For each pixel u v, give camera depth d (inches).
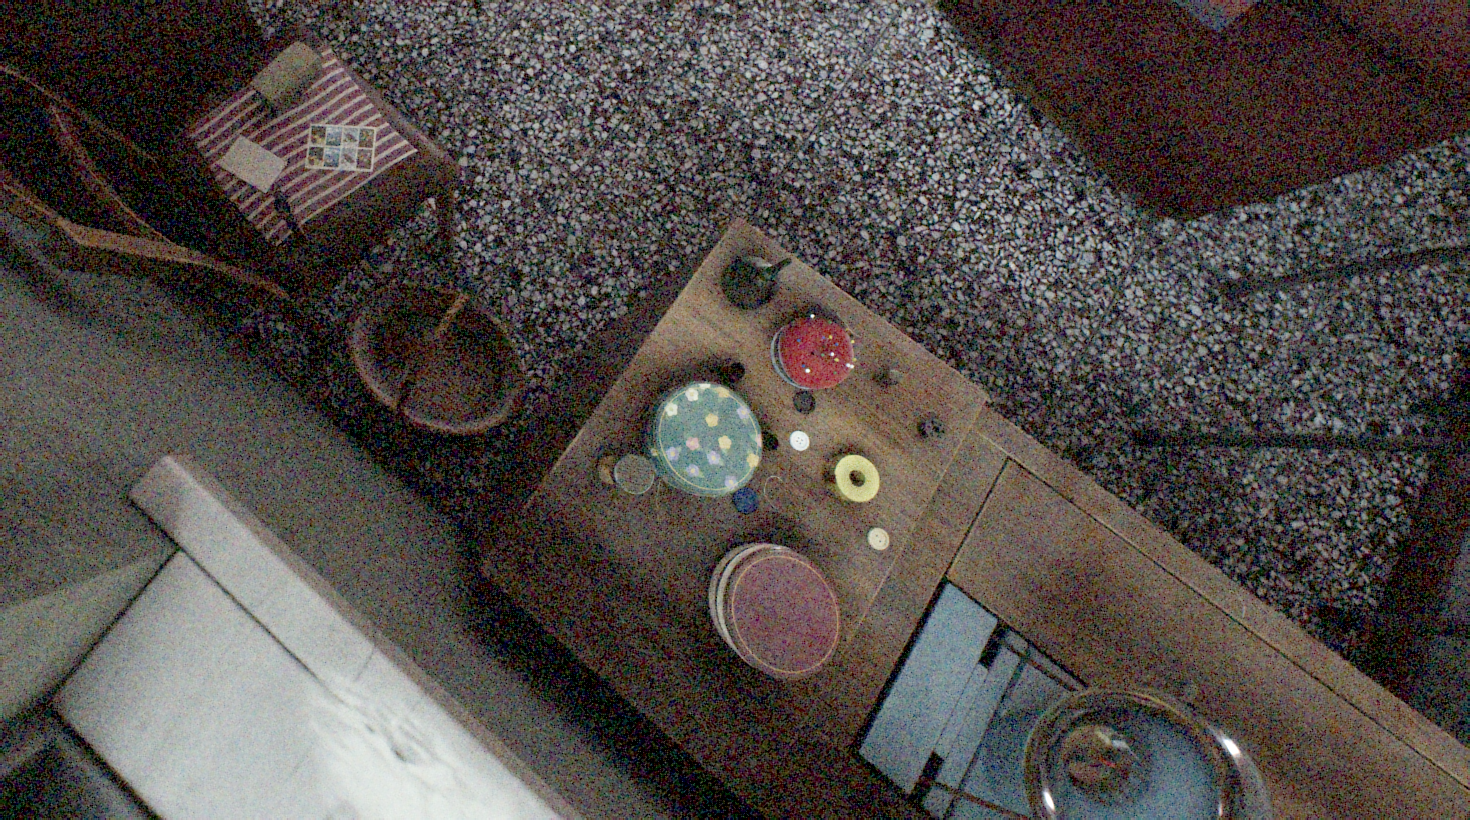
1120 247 58.57
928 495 22.86
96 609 10.78
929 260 57.84
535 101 61.25
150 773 11.42
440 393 53.48
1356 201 60.30
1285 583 51.25
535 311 55.82
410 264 51.11
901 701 21.67
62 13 30.76
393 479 46.95
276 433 29.81
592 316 55.82
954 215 59.06
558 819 11.41
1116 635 22.51
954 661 22.04
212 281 28.19
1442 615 48.13
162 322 33.45
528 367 54.52
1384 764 21.63
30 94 29.49
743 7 64.56
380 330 54.17
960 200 59.47
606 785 19.48
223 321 52.39
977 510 23.53
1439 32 38.44
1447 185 60.95
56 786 11.44
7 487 10.07
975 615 22.44
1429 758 21.72
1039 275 57.69
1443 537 50.52
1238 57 46.63
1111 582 22.96
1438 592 48.83
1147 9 49.41
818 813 20.91
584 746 21.51
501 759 11.77
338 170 38.55
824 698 21.79
